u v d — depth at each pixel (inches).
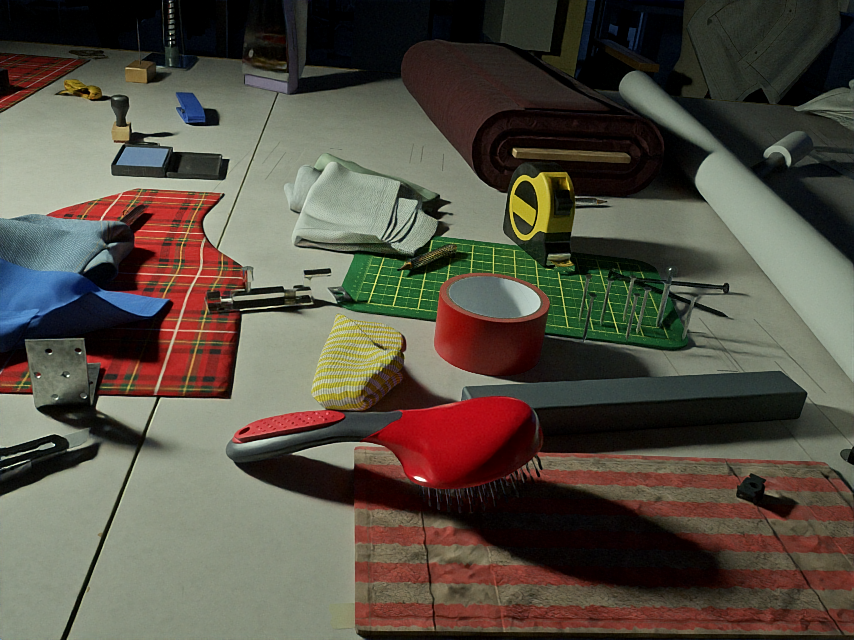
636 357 31.64
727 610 19.78
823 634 19.38
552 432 26.04
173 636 17.76
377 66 271.67
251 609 18.64
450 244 39.07
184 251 36.61
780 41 136.10
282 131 57.56
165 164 45.98
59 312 27.75
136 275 33.88
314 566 20.04
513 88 52.22
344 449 24.48
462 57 61.96
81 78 66.81
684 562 21.17
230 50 201.10
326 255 37.92
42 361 24.04
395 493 22.58
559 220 38.24
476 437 20.92
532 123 47.78
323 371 27.03
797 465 25.66
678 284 37.69
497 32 142.28
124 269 34.30
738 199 44.10
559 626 18.83
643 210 48.84
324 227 39.70
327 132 58.50
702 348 32.88
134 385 26.42
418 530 21.31
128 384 26.44
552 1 137.28
